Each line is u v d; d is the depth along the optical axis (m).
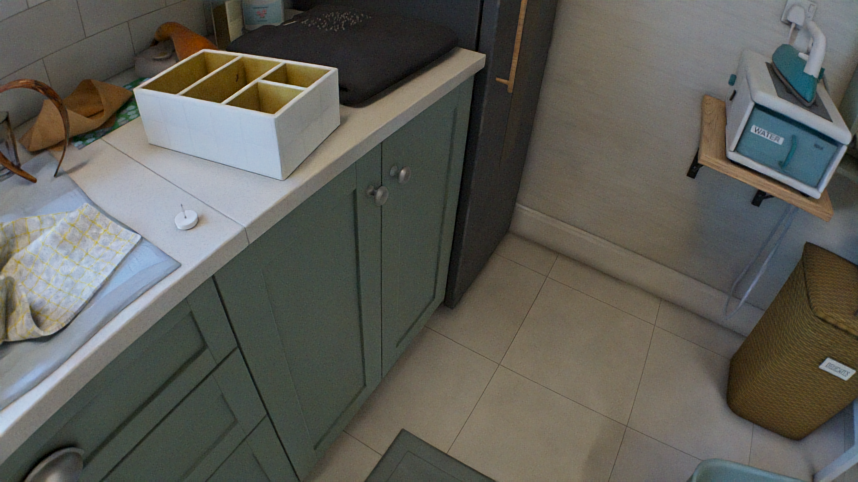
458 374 1.405
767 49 1.036
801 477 1.085
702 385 1.375
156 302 0.434
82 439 0.419
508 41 1.031
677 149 1.355
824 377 0.999
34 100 0.698
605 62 1.339
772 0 0.958
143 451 0.508
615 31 1.267
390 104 0.754
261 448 0.790
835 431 1.189
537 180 1.724
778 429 1.193
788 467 1.120
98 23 0.755
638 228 1.590
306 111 0.587
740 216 1.339
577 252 1.782
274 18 1.016
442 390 1.361
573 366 1.437
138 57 0.798
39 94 0.703
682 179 1.398
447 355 1.456
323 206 0.686
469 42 0.988
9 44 0.609
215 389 0.607
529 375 1.410
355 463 1.174
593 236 1.709
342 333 0.935
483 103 1.059
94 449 0.439
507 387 1.376
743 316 1.496
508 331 1.536
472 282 1.695
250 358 0.660
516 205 1.828
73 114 0.604
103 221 0.477
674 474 1.148
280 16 1.022
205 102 0.550
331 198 0.696
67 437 0.399
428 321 1.554
